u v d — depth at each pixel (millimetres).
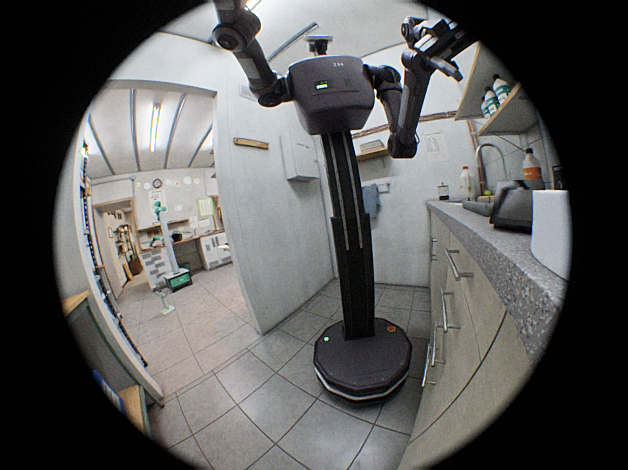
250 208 1156
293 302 1495
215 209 8273
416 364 655
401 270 1551
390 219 1515
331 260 2076
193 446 231
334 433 390
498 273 85
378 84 401
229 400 570
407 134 362
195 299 1923
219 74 791
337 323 900
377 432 351
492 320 118
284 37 779
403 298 1347
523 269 50
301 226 1621
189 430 312
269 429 421
